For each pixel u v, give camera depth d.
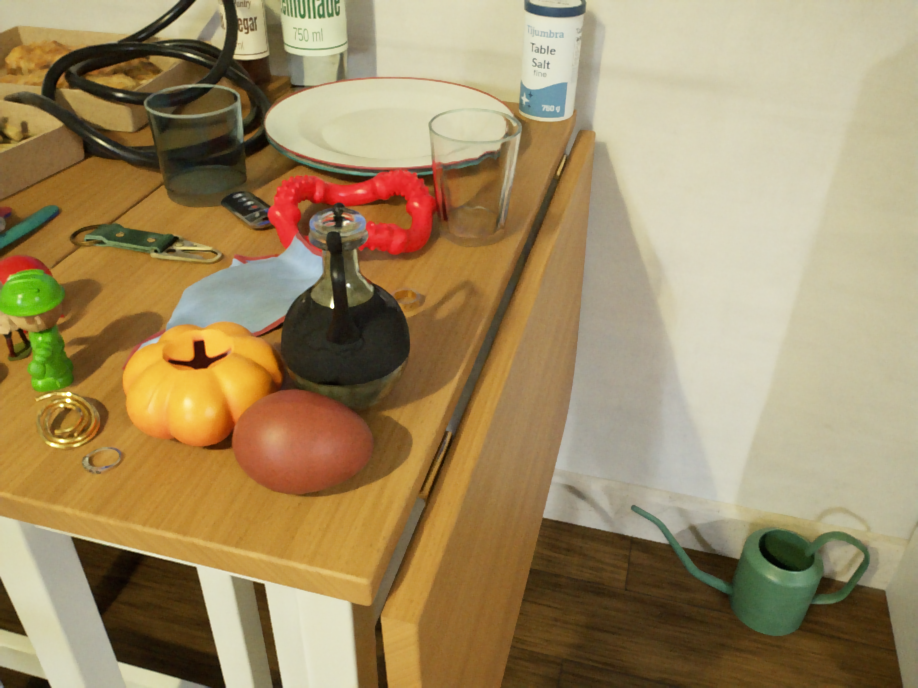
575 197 0.901
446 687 0.553
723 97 0.996
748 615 1.272
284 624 0.753
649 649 1.247
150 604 1.291
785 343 1.160
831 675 1.219
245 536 0.455
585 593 1.328
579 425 1.340
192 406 0.478
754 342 1.172
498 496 0.660
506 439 0.658
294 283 0.659
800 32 0.935
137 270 0.680
